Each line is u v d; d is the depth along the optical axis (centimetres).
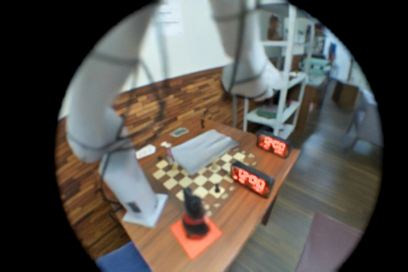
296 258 89.0
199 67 92.0
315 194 127.3
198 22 77.6
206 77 99.0
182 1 64.2
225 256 35.2
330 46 259.2
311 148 181.1
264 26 128.6
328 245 91.3
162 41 14.7
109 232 81.2
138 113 72.8
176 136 83.6
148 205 41.2
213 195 50.4
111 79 17.0
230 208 46.1
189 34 77.0
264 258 91.2
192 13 72.1
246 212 44.7
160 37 14.4
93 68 14.6
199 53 87.6
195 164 62.3
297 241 97.5
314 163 159.3
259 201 47.5
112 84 17.7
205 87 102.2
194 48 83.4
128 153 33.1
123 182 32.8
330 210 113.1
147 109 75.8
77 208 61.9
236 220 42.9
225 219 43.3
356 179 135.3
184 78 85.2
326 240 94.3
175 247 37.5
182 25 71.2
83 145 22.8
